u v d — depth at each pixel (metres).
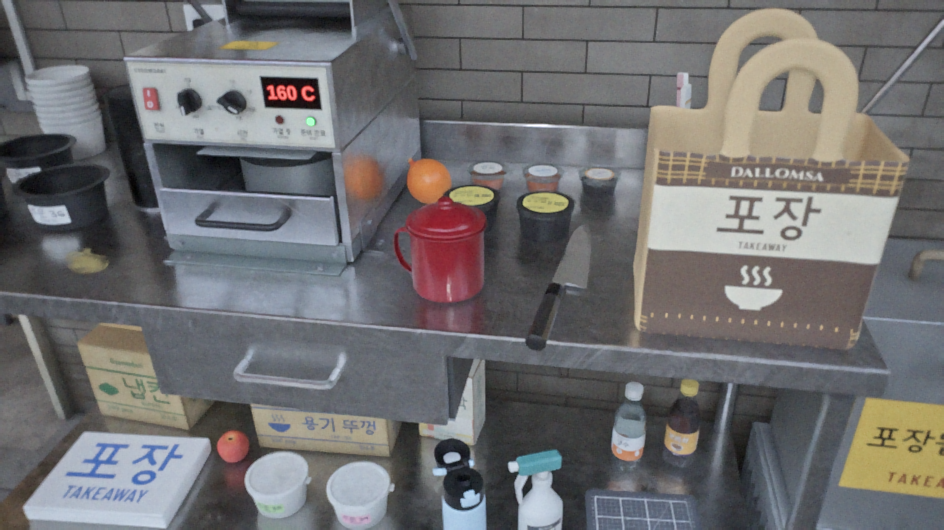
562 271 1.025
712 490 1.473
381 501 1.378
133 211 1.255
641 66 1.332
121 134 1.188
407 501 1.462
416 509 1.444
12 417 2.073
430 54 1.392
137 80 0.987
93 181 1.264
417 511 1.439
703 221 0.819
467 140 1.420
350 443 1.565
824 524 1.332
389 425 1.545
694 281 0.858
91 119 1.469
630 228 1.162
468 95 1.418
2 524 1.429
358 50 1.024
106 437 1.593
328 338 0.955
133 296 1.005
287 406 1.072
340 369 1.018
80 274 1.062
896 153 0.783
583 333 0.906
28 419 2.064
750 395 1.641
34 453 1.943
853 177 0.765
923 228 1.383
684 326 0.888
